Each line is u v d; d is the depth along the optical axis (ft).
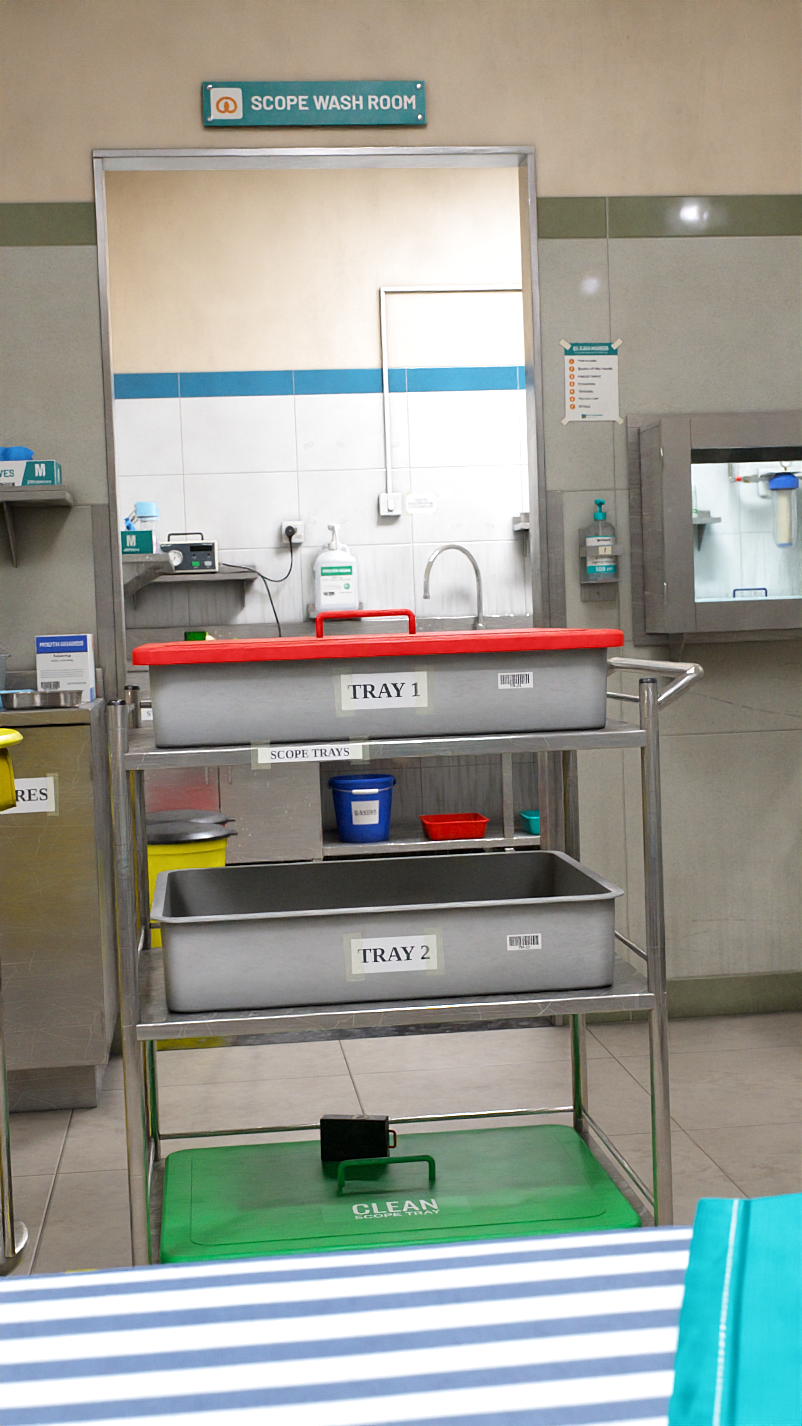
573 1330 1.534
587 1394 1.412
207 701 7.597
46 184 13.912
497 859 9.273
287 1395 1.433
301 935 7.689
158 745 7.645
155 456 23.623
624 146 14.400
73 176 13.931
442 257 23.930
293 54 14.071
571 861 8.888
